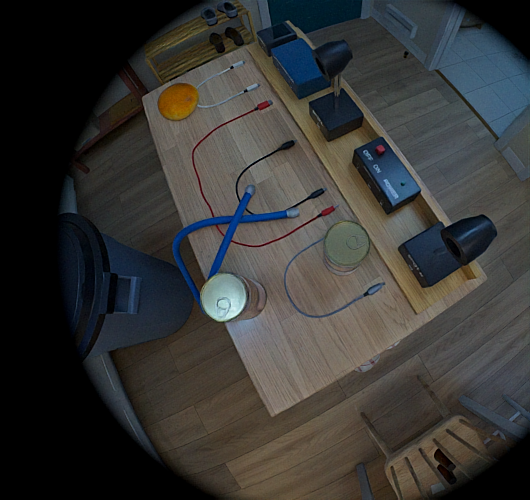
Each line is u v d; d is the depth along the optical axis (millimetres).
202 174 509
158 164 1525
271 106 553
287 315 441
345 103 494
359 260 358
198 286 1336
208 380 1217
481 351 1263
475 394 1207
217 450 1127
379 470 1114
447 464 668
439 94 1687
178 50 1422
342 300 448
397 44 1818
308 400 1202
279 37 547
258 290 405
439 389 1216
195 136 533
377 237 466
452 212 1458
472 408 1059
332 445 1147
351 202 483
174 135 534
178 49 1415
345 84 572
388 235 467
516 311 1315
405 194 439
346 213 490
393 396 1209
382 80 1708
